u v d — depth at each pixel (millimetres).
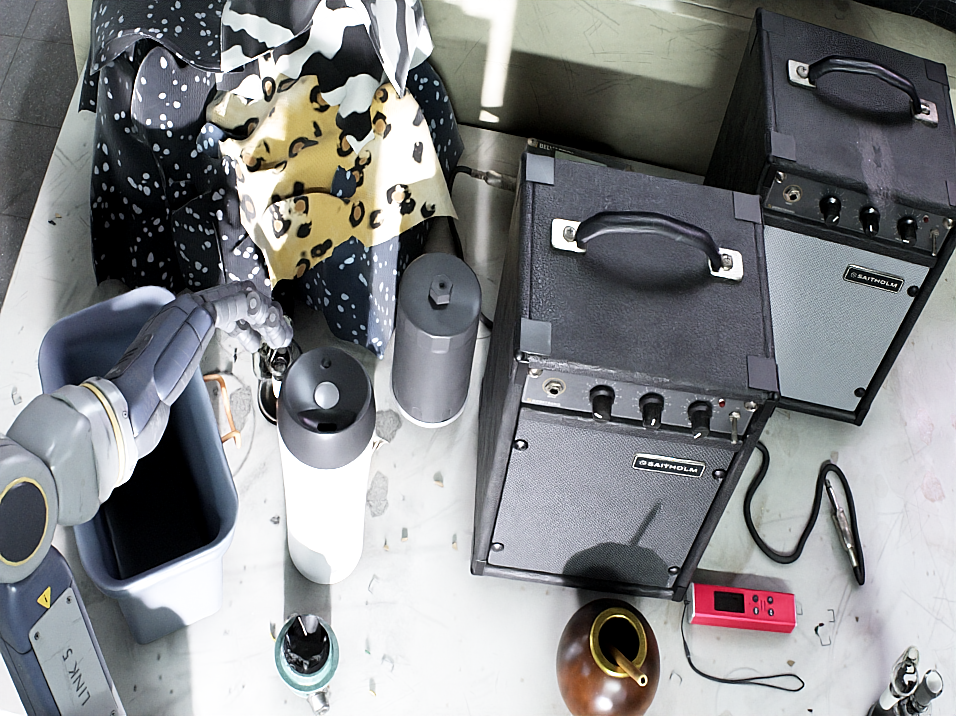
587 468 874
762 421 809
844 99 947
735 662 1001
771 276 998
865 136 929
